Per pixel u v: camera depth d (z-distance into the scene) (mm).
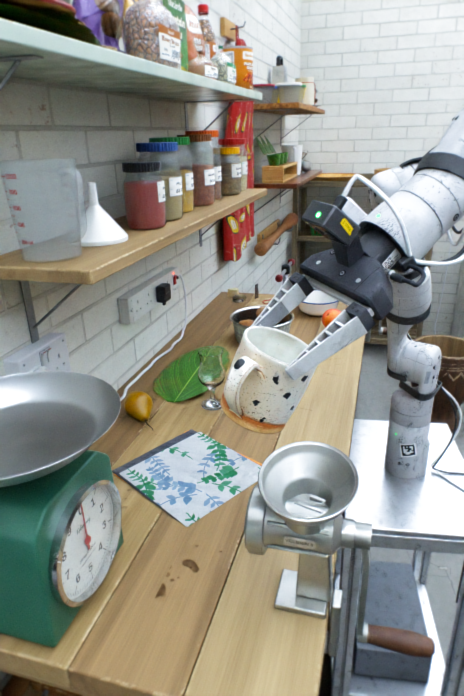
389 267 543
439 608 1702
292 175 2595
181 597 717
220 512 876
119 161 1232
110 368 1276
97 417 687
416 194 532
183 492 923
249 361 507
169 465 999
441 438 1371
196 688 598
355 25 3233
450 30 3109
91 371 1190
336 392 1269
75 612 681
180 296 1688
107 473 735
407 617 1388
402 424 1169
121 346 1322
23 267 780
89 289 1152
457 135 537
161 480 956
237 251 2064
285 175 2607
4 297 892
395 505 1131
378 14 3178
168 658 633
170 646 648
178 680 607
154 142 1157
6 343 906
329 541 628
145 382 1347
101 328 1217
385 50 3240
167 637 660
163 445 1065
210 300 1996
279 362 513
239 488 931
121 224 1140
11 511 604
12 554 601
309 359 507
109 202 1204
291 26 3034
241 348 542
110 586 737
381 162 3491
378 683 1325
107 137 1171
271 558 778
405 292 967
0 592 633
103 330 1227
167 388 1309
